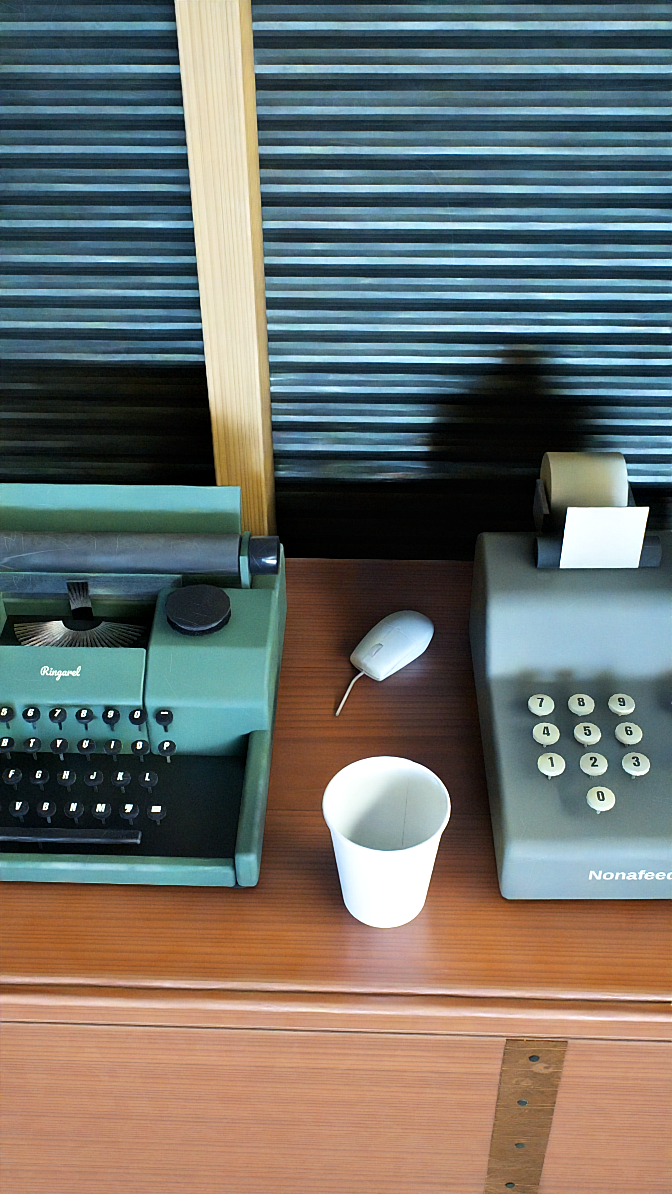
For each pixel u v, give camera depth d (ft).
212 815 2.908
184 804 2.934
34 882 2.817
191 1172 3.148
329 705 3.234
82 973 2.636
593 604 2.968
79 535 3.125
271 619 3.047
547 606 2.968
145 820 2.899
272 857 2.863
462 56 3.231
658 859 2.654
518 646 2.980
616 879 2.697
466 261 3.574
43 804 2.836
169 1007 2.601
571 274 3.603
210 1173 3.147
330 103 3.313
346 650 3.393
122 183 3.471
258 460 3.681
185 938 2.699
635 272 3.584
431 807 2.682
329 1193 3.191
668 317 3.678
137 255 3.606
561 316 3.690
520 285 3.630
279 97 3.316
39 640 3.115
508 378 3.830
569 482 3.145
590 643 2.978
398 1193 3.176
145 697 2.949
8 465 4.098
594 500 3.148
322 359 3.793
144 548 3.100
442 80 3.263
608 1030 2.590
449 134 3.363
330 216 3.516
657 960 2.644
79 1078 2.874
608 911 2.740
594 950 2.664
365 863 2.543
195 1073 2.840
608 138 3.351
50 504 3.230
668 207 3.469
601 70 3.225
